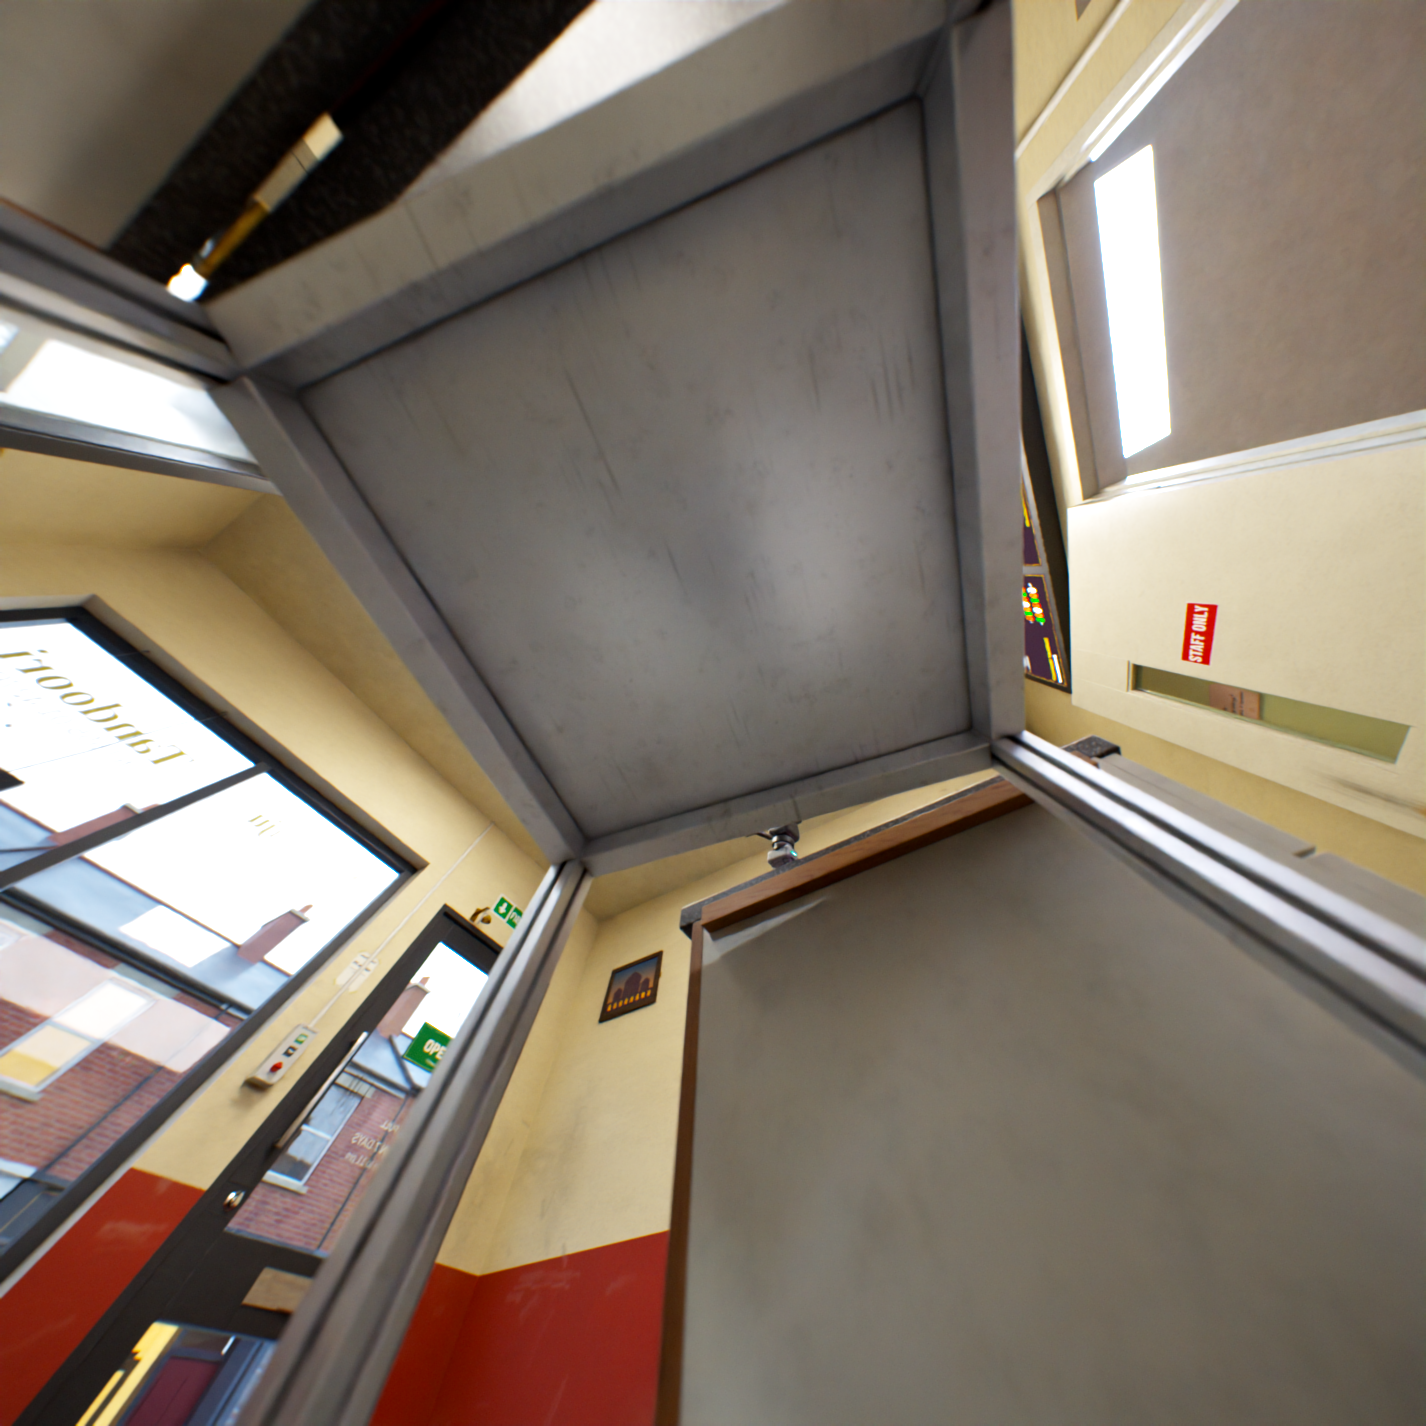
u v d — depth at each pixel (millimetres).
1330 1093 203
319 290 250
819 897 467
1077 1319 187
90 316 205
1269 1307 169
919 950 361
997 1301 201
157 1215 1067
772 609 379
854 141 253
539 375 300
